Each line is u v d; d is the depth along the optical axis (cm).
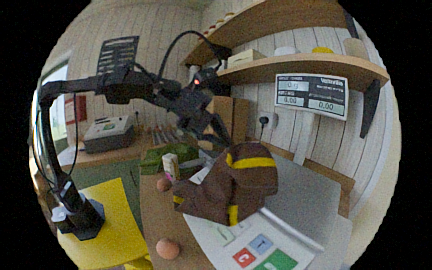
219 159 23.0
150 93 18.6
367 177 12.6
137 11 47.0
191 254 14.4
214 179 21.6
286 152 48.1
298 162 30.2
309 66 19.6
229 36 49.3
